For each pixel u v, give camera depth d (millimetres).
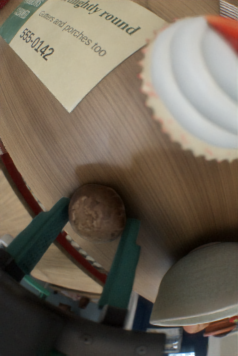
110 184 111
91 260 1626
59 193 128
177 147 88
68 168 113
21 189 283
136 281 176
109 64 72
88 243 153
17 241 66
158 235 124
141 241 132
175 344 568
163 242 127
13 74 84
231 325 126
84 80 80
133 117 86
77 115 93
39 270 481
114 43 64
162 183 101
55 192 129
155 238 126
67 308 1133
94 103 87
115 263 72
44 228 82
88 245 155
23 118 102
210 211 102
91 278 359
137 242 134
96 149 101
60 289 1495
